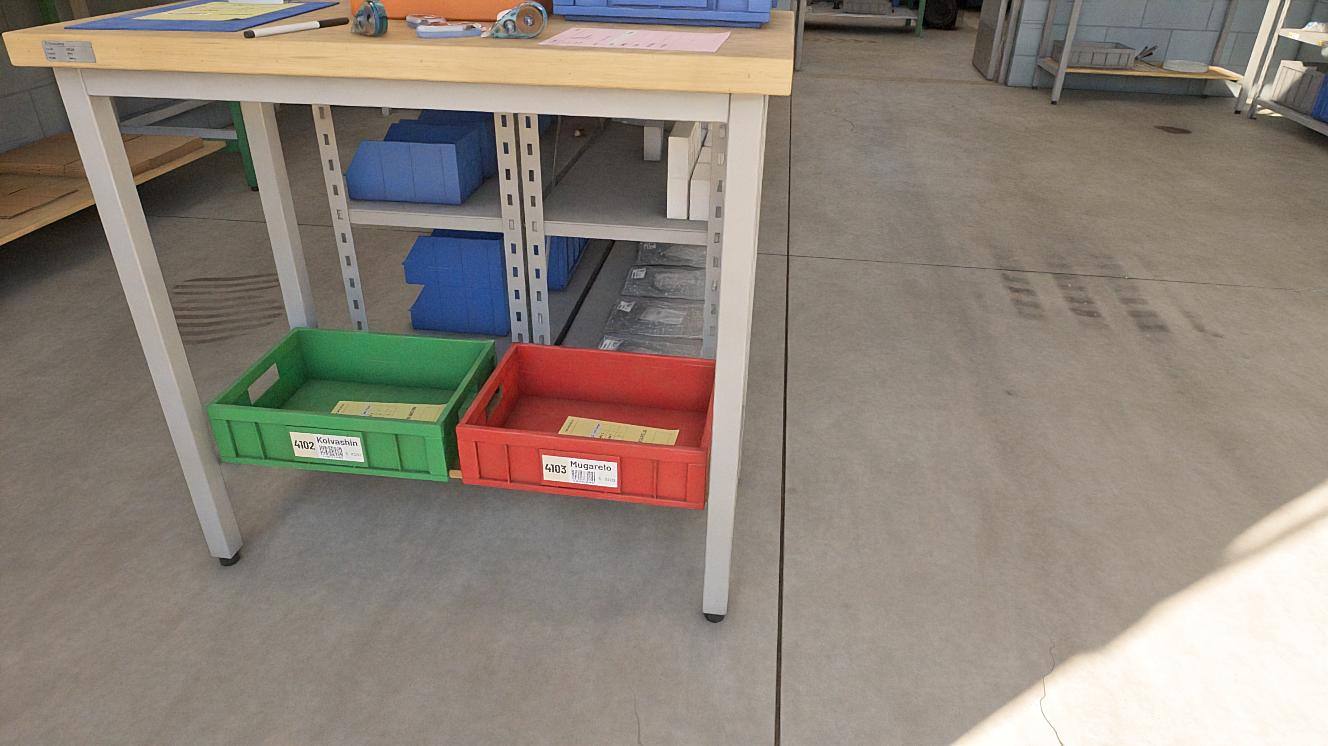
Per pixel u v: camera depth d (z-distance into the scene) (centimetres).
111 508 163.3
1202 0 522.6
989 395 206.6
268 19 113.1
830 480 175.3
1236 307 255.1
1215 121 482.4
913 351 226.3
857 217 321.6
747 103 98.1
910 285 265.3
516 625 139.0
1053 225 317.8
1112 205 340.7
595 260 247.2
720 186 185.2
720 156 188.3
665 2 113.3
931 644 136.8
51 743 117.8
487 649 134.5
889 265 279.6
